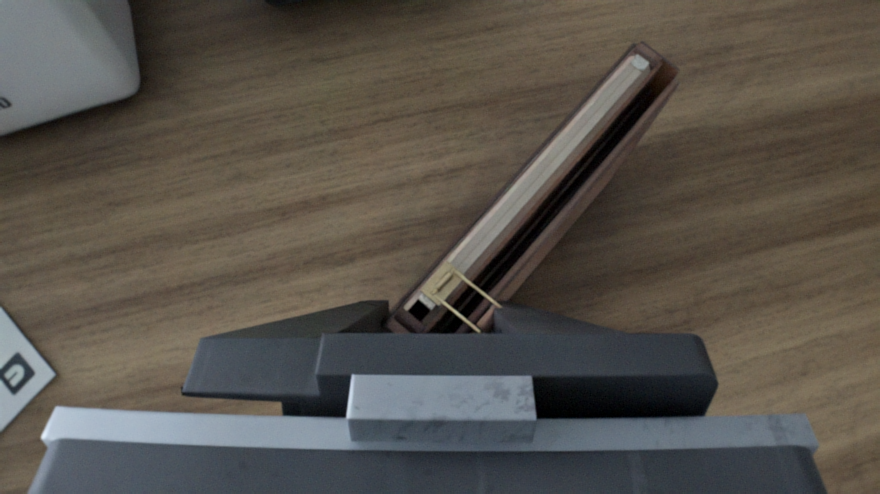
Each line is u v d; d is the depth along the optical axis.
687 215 0.259
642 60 0.185
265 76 0.270
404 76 0.272
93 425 0.082
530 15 0.283
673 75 0.192
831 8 0.292
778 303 0.250
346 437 0.082
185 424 0.083
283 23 0.277
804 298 0.250
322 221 0.252
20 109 0.237
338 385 0.084
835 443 0.234
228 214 0.251
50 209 0.249
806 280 0.253
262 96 0.267
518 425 0.079
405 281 0.247
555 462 0.078
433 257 0.250
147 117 0.262
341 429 0.082
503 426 0.079
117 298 0.240
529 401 0.080
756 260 0.254
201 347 0.092
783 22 0.288
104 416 0.083
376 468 0.078
